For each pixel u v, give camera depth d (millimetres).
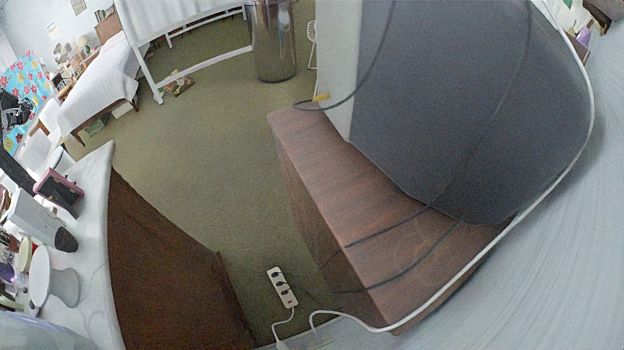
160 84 1604
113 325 150
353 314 467
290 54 1644
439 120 188
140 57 1316
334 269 434
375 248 277
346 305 511
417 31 156
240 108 1615
